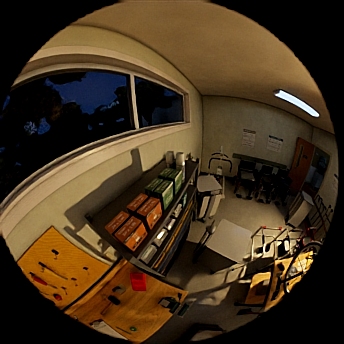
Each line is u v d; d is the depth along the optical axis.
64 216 0.284
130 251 0.278
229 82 1.076
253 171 2.291
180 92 1.282
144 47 0.391
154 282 0.484
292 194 1.561
